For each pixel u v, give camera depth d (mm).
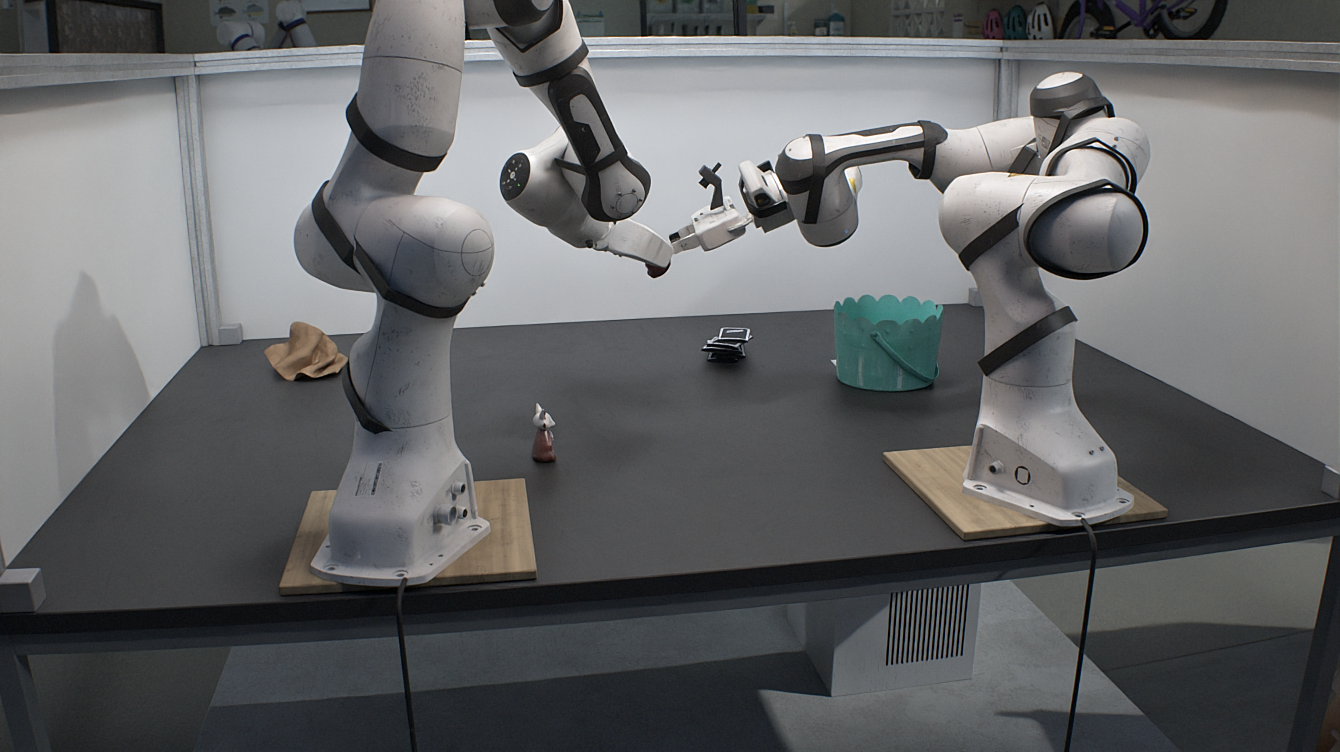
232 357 2103
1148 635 2648
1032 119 1638
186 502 1399
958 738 1895
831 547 1261
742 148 2303
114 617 1113
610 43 2164
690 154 2289
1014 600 2384
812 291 2411
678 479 1472
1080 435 1314
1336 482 1342
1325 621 1416
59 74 1337
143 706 2383
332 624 1165
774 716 1982
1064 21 5278
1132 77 1891
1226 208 1660
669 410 1756
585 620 1212
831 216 1689
